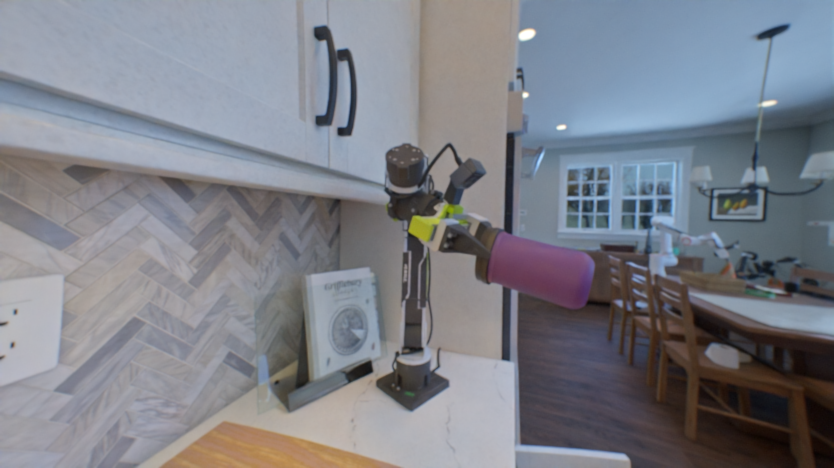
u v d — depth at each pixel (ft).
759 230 15.620
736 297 8.601
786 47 9.293
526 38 8.052
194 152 1.072
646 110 13.319
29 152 0.746
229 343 2.279
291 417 2.154
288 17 1.444
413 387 2.371
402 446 1.890
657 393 8.108
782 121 15.290
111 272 1.671
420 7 3.256
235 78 1.184
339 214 3.571
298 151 1.461
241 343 2.371
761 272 14.100
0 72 0.720
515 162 3.096
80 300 1.584
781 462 6.630
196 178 1.082
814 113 14.780
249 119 1.205
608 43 8.399
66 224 1.537
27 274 1.455
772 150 15.488
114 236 1.676
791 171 15.329
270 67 1.339
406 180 1.461
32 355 1.472
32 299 1.458
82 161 0.828
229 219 2.243
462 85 3.124
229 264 2.250
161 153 0.928
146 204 1.789
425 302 2.403
